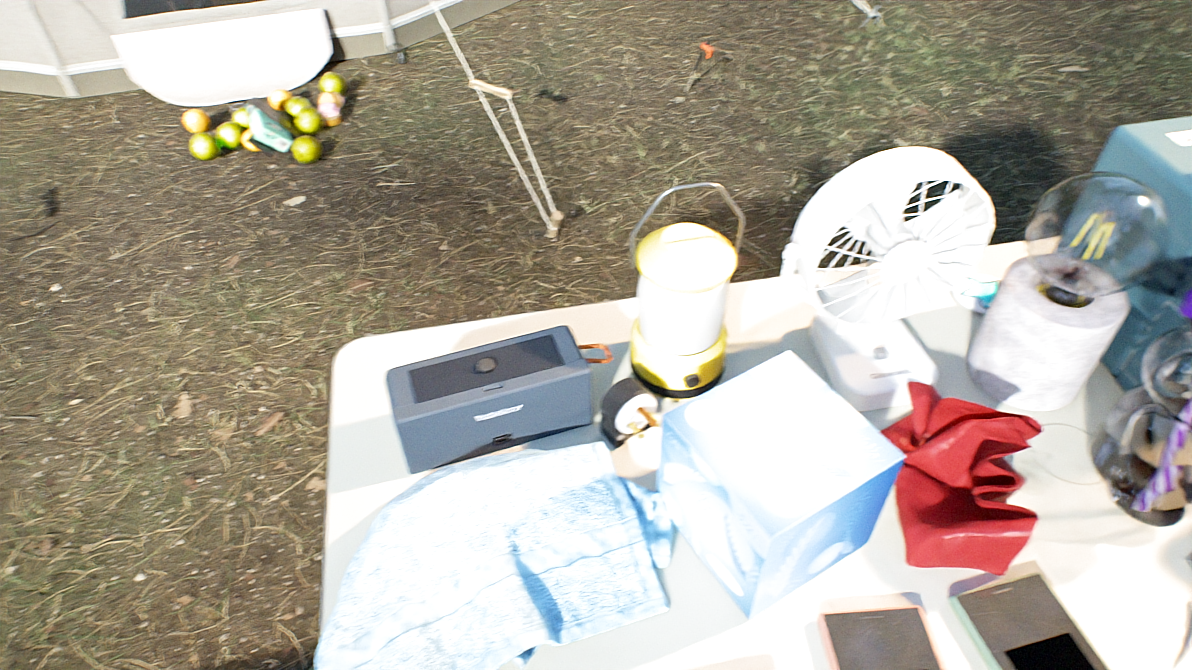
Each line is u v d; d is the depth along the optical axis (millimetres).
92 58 2456
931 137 2284
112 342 1766
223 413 1625
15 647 1294
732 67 2582
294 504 1472
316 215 2081
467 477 605
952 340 761
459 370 649
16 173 2239
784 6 2895
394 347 767
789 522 501
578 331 778
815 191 2115
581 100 2465
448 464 672
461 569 581
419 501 596
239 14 2489
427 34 2758
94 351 1753
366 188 2160
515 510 602
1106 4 2861
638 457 673
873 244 625
